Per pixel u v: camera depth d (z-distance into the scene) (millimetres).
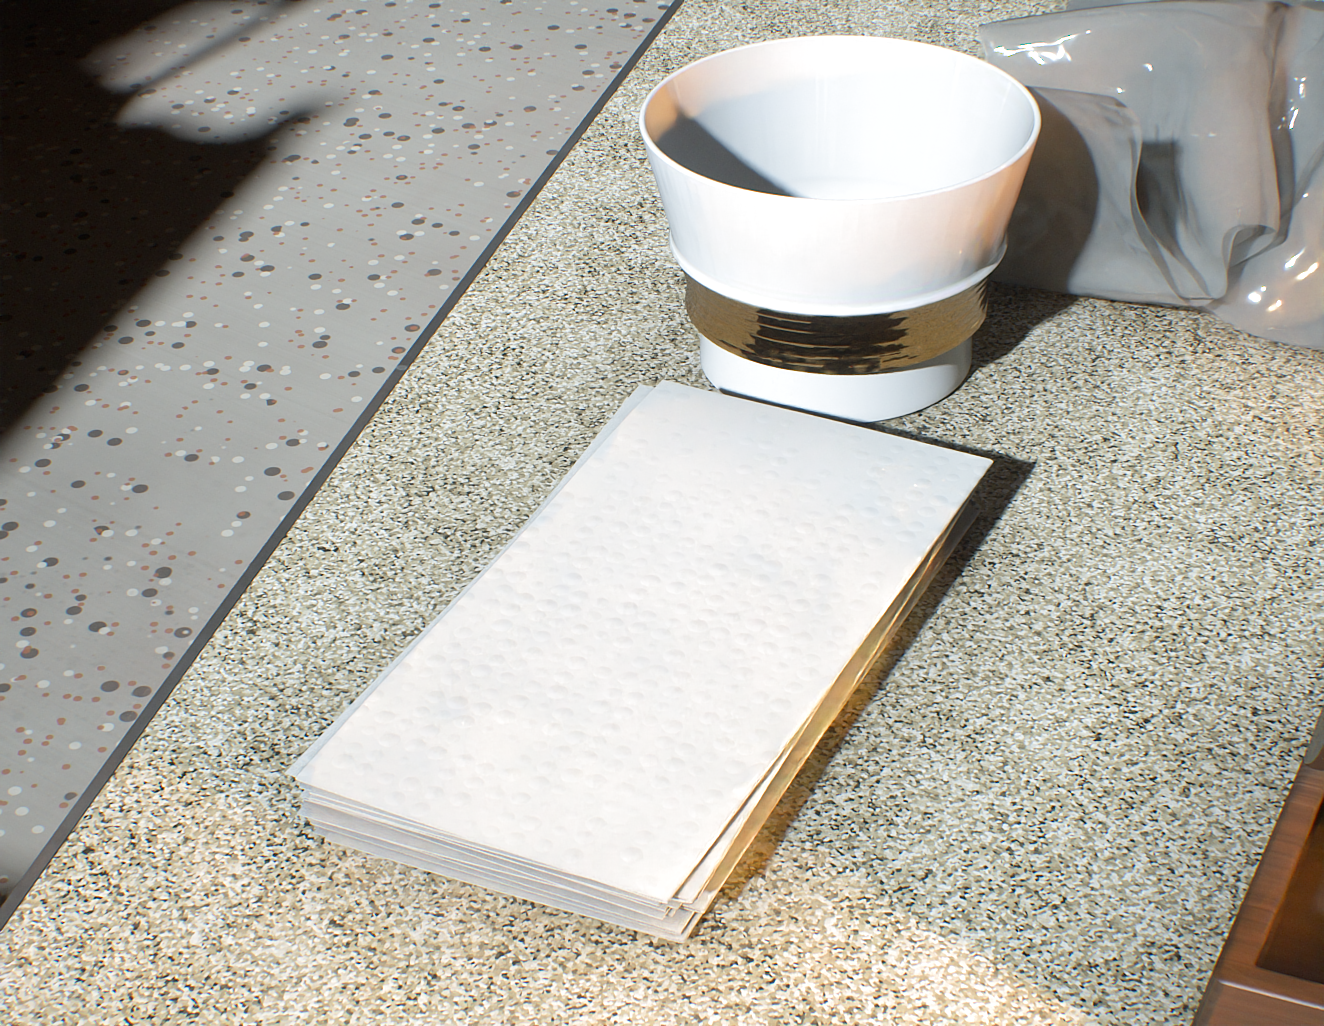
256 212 1886
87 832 439
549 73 2070
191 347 1726
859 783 443
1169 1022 392
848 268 482
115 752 458
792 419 504
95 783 451
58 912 422
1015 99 502
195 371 1699
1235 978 351
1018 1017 394
